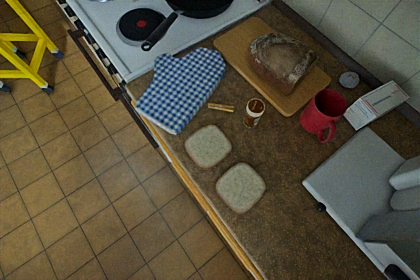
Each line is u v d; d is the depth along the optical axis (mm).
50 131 1539
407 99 588
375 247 458
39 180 1410
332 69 720
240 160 592
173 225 1340
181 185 1433
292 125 637
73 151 1491
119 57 708
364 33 641
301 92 662
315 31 756
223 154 584
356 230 507
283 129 631
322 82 679
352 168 563
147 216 1353
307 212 547
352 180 552
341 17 668
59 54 1735
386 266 465
